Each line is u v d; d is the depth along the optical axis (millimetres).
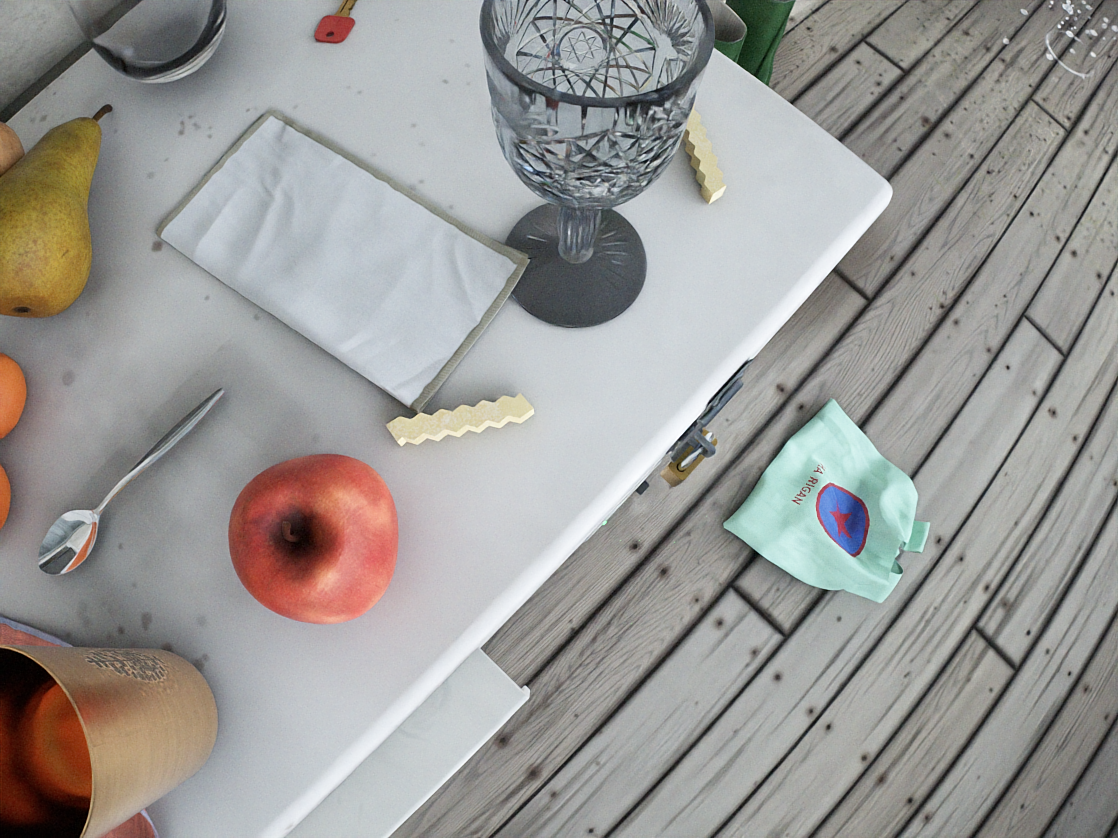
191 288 331
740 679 1088
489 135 357
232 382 319
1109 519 1162
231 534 248
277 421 315
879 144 1364
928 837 1016
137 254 336
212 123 358
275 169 347
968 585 1130
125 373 319
